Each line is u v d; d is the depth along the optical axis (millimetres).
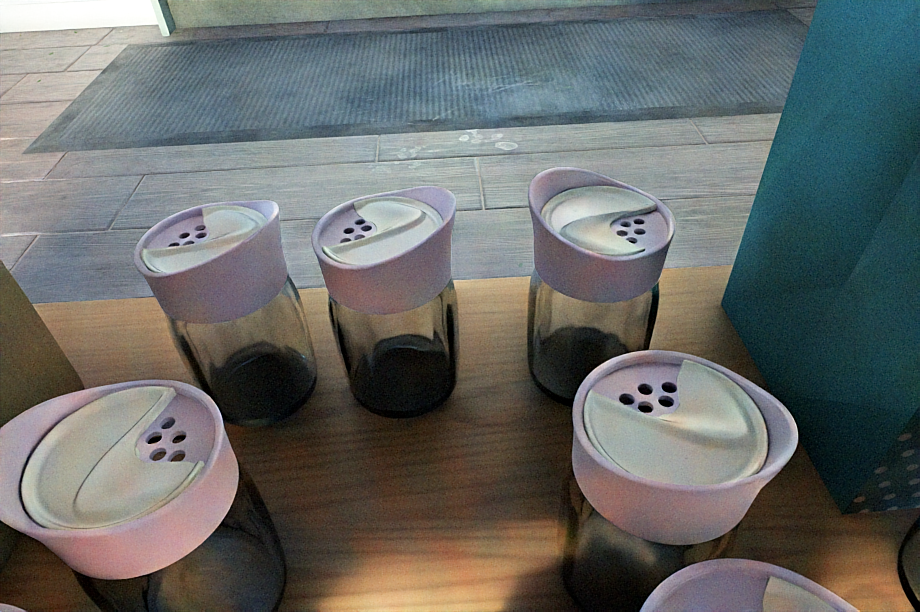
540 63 1349
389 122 1168
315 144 1124
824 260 307
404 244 287
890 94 259
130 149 1136
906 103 253
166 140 1150
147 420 216
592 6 1627
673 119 1143
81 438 213
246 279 280
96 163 1102
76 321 414
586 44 1420
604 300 287
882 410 260
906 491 283
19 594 280
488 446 328
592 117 1153
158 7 1535
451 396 354
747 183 974
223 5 1590
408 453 327
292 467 324
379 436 336
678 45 1395
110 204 1000
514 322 397
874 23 260
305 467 323
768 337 353
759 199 346
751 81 1241
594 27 1500
